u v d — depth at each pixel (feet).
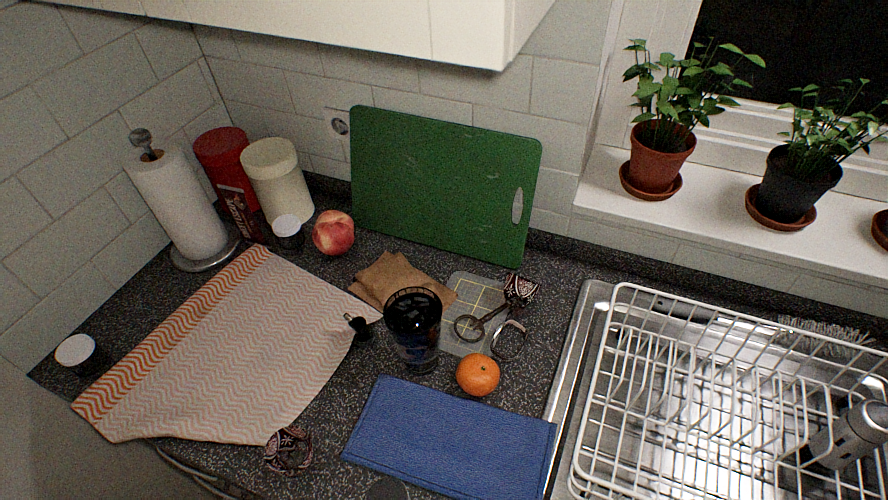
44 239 2.580
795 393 2.390
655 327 2.779
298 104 3.201
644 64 2.452
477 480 2.207
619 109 2.988
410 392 2.522
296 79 3.051
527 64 2.390
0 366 2.528
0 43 2.170
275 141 3.213
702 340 2.710
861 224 2.633
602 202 2.814
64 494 3.075
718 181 2.916
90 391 2.535
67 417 2.966
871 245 2.524
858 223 2.639
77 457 3.100
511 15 1.167
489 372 2.439
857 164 2.701
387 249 3.246
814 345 2.566
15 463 2.728
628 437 2.350
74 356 2.531
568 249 3.106
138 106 2.883
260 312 2.911
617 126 3.073
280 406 2.482
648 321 2.809
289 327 2.831
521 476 2.204
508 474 2.217
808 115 2.193
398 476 2.228
